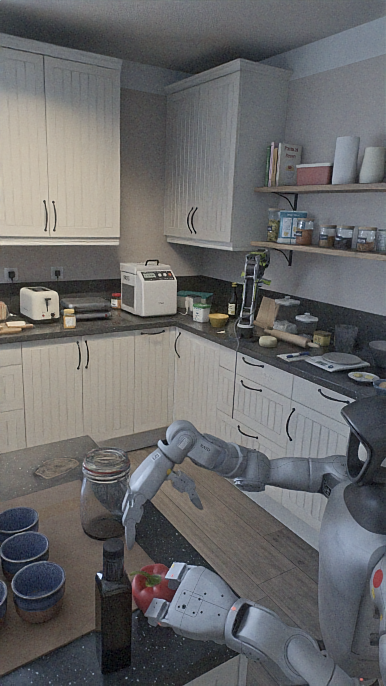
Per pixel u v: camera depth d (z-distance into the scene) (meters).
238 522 2.644
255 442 2.664
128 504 0.849
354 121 2.628
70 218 2.944
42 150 2.772
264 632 0.603
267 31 2.671
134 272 3.244
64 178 2.871
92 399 3.055
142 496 0.838
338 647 0.832
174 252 3.807
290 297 3.146
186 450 0.857
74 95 2.794
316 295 2.978
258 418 2.621
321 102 2.799
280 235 2.935
